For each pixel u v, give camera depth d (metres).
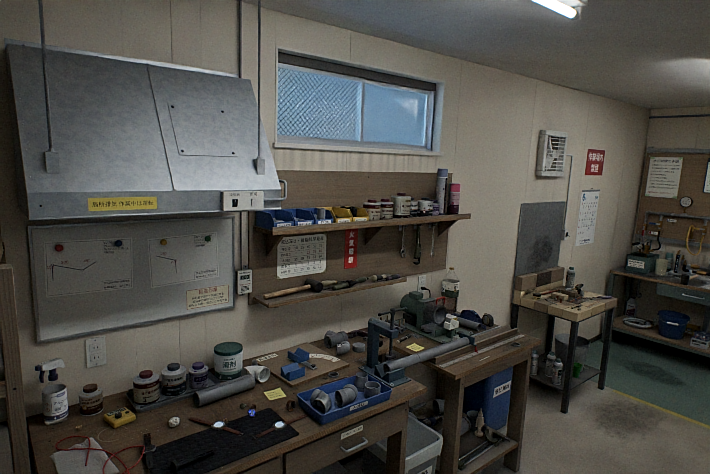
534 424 3.351
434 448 2.299
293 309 2.424
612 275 4.851
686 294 4.340
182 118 1.682
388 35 2.454
